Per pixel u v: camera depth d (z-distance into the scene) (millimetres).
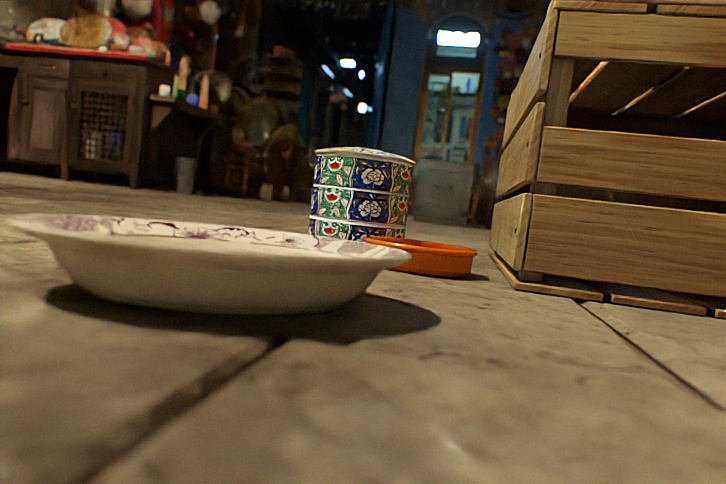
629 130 1034
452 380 245
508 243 680
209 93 5777
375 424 185
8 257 426
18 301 294
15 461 136
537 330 384
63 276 377
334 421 184
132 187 3582
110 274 293
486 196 5668
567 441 191
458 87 15425
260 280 302
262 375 221
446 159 15416
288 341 295
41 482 131
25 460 137
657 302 567
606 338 385
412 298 458
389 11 12317
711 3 544
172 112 3907
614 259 573
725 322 540
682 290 563
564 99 583
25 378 189
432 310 414
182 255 273
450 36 12834
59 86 3642
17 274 365
